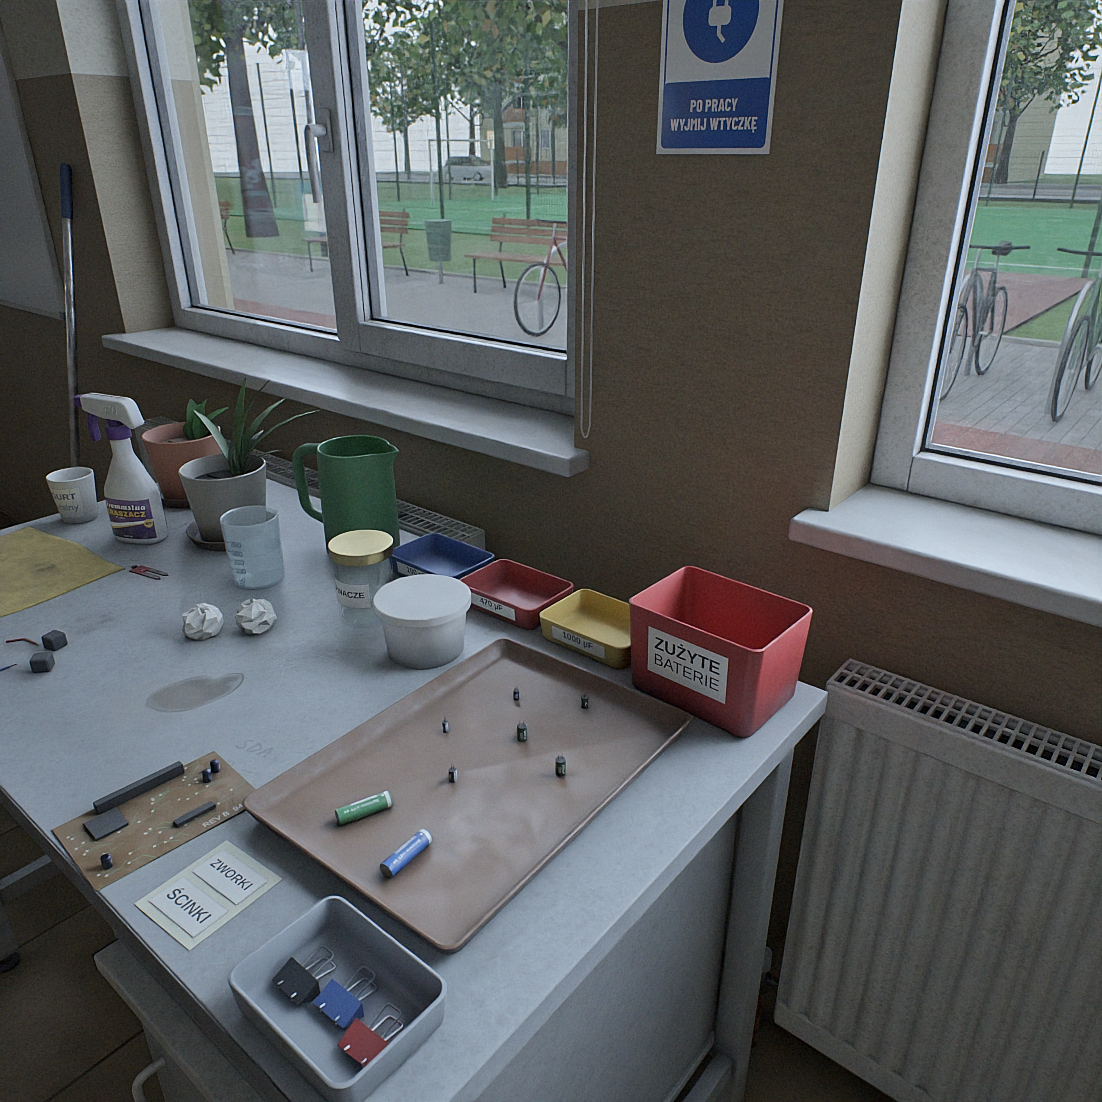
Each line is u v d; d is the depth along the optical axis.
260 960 0.602
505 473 1.396
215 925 0.658
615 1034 0.912
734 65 0.947
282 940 0.614
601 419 1.232
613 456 1.240
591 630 1.058
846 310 0.958
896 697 0.991
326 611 1.111
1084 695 0.929
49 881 1.681
